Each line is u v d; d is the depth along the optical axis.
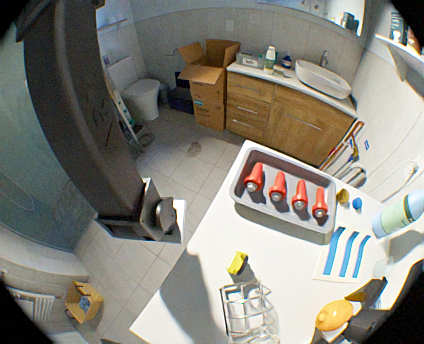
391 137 0.292
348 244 0.196
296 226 0.250
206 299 0.184
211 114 1.458
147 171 1.346
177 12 0.989
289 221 0.233
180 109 1.791
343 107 0.677
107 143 0.092
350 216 0.236
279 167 0.327
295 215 0.261
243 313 0.161
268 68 0.829
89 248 0.891
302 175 0.308
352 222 0.226
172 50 1.422
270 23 0.786
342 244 0.202
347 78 0.742
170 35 1.257
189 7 0.914
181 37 1.239
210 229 0.263
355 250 0.182
